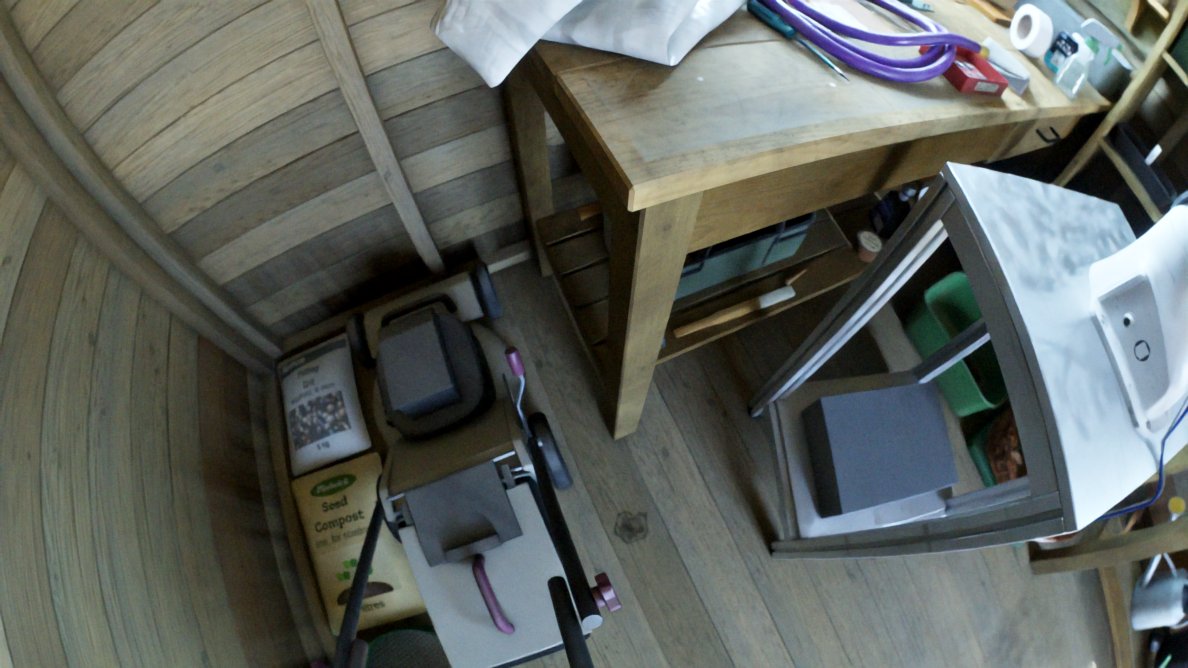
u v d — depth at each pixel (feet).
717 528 3.352
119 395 1.622
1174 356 0.731
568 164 3.661
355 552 2.825
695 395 3.804
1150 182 1.705
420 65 2.330
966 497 2.713
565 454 3.566
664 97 1.197
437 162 3.049
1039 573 2.941
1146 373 0.856
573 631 1.310
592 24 1.202
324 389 3.408
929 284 4.399
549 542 2.411
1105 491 0.801
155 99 1.441
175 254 2.240
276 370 3.683
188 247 2.365
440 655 2.838
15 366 0.783
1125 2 1.413
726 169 1.113
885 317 4.192
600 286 3.254
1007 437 3.077
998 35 1.907
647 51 1.184
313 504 2.969
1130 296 0.904
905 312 4.229
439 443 2.889
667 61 1.192
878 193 3.809
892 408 2.930
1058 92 1.697
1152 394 0.829
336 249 3.242
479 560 2.262
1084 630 2.623
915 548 1.553
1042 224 1.220
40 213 1.013
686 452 3.602
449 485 2.470
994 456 3.280
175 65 1.387
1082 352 0.996
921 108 1.302
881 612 3.023
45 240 1.070
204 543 1.974
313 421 3.294
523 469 2.626
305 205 2.742
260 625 2.113
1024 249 1.152
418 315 2.926
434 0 2.001
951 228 1.342
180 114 1.632
